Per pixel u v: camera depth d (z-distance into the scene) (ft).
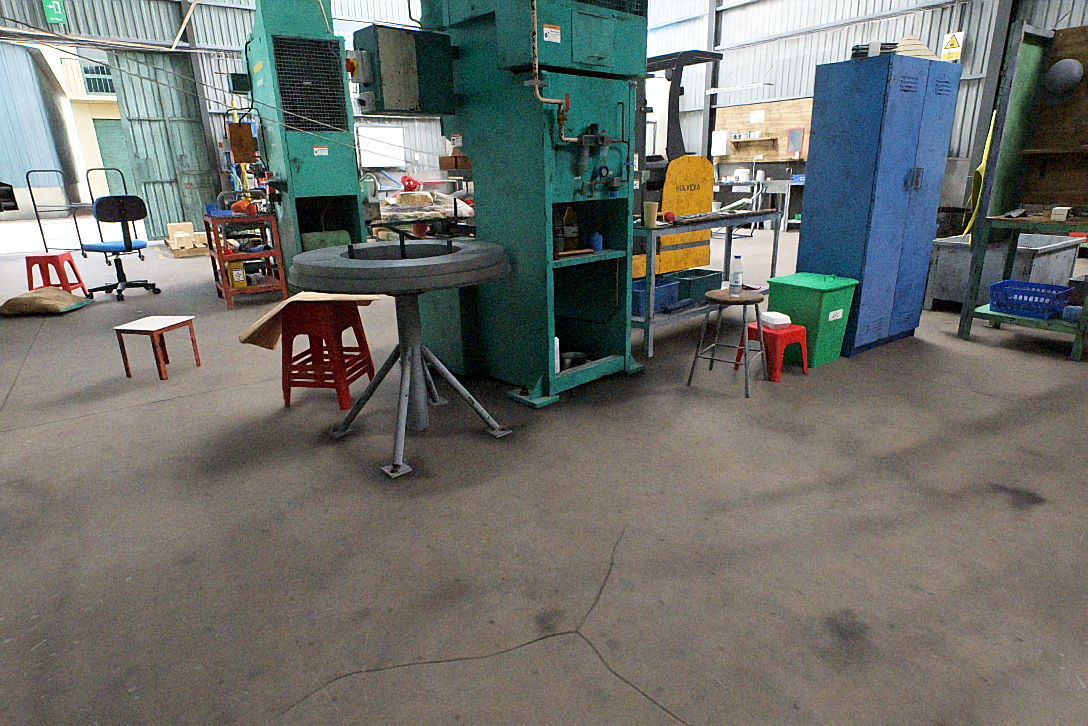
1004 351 12.423
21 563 6.293
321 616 5.450
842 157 11.560
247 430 9.420
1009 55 11.774
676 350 12.971
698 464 8.046
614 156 10.074
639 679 4.709
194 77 33.609
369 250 8.925
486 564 6.114
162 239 35.155
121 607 5.619
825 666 4.792
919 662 4.810
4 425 9.815
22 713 4.530
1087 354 12.123
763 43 34.739
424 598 5.649
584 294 11.814
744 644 5.028
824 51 32.450
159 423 9.759
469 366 11.307
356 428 9.405
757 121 36.122
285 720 4.424
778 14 34.204
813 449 8.393
